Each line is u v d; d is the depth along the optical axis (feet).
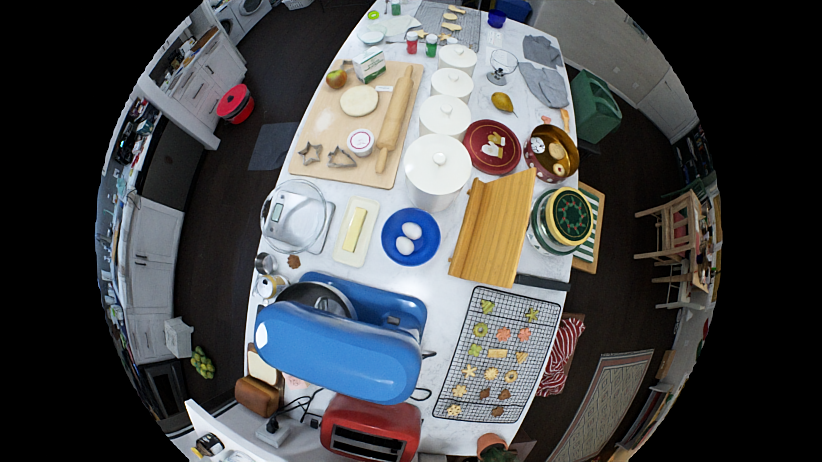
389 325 1.812
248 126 5.993
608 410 4.743
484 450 1.963
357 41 2.877
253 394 1.962
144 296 3.646
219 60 4.377
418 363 1.313
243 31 6.406
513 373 2.257
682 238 3.151
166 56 2.302
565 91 2.704
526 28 2.953
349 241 2.399
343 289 2.332
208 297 5.403
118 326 2.174
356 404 2.008
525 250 2.495
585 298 5.314
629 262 5.393
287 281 2.388
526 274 2.465
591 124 3.076
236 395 1.919
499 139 2.587
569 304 5.309
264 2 6.046
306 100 6.038
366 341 1.298
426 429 2.264
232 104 5.216
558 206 2.062
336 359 1.256
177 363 4.670
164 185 4.245
